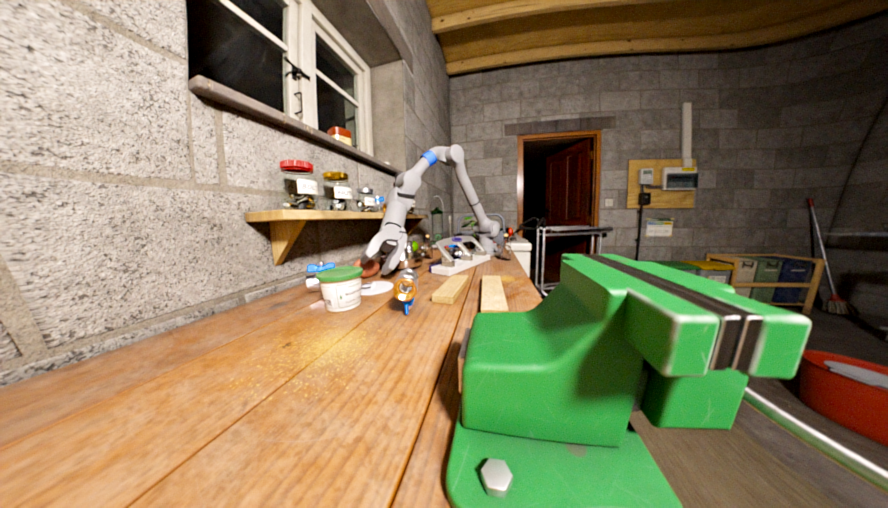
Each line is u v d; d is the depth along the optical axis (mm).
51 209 183
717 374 91
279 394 176
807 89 1560
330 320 327
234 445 125
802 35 1524
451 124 2513
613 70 1998
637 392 117
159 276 271
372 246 495
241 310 361
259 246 434
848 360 786
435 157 691
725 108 1763
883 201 1464
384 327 304
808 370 783
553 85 2174
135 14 227
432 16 1657
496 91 2331
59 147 186
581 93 2119
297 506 95
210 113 330
